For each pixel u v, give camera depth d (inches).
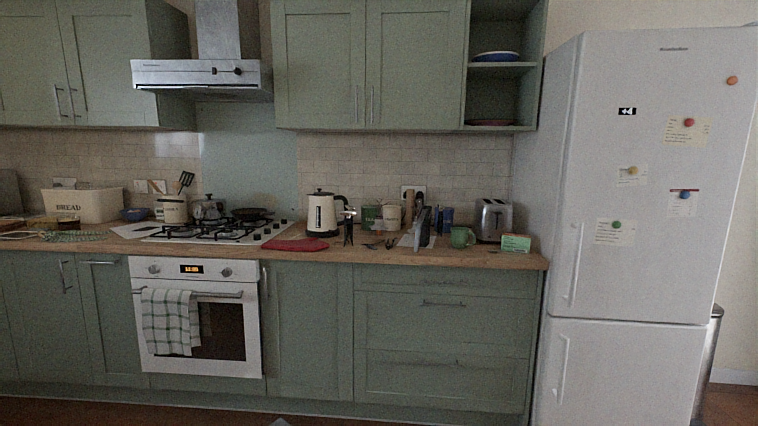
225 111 79.26
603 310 54.37
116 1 64.37
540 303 59.57
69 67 67.42
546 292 57.29
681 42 46.66
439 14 60.45
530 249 61.61
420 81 62.76
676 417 56.66
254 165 81.06
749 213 74.29
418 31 61.24
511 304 58.65
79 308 65.91
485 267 56.21
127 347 67.03
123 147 82.89
